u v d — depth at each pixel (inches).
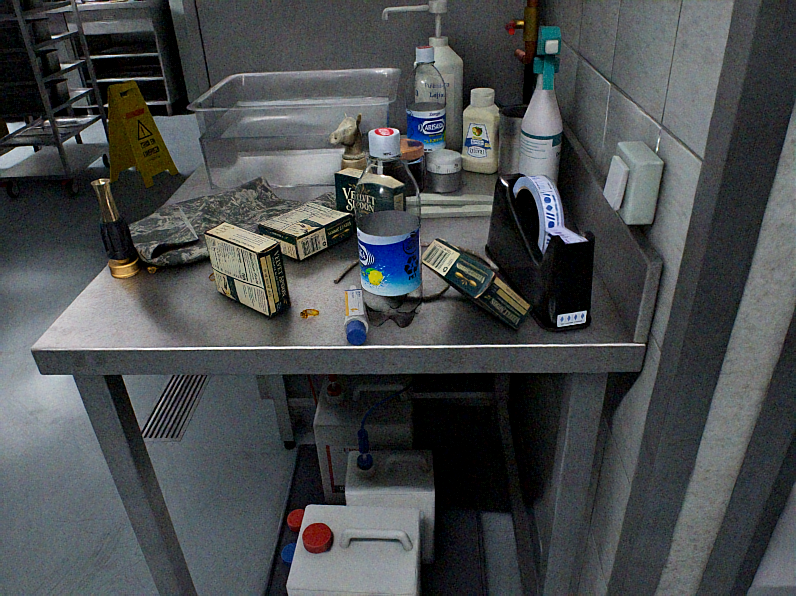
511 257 30.67
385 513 47.96
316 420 57.38
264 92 53.84
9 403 80.15
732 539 28.11
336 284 31.95
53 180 155.22
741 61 18.01
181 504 64.89
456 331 27.87
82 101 203.37
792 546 34.47
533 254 28.29
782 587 32.47
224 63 52.71
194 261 34.42
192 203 42.11
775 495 28.76
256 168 43.40
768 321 22.40
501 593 54.85
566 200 39.27
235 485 66.90
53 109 135.69
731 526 27.66
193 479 67.84
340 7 50.10
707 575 29.50
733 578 29.55
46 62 136.63
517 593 54.79
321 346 27.31
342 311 29.69
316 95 53.81
